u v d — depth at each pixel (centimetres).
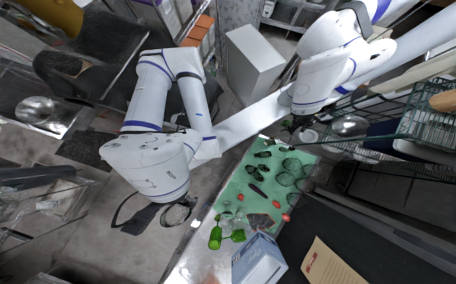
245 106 169.7
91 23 51.2
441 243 64.1
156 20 62.7
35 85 90.1
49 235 150.4
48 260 147.1
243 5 95.2
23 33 47.0
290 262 58.0
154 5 52.1
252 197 69.6
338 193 156.2
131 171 11.4
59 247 148.8
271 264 50.8
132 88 59.5
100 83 53.6
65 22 69.2
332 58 19.8
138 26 57.1
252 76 108.3
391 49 22.7
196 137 28.5
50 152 162.5
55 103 68.8
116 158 9.9
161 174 13.6
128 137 13.6
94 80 52.1
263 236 63.6
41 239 149.8
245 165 71.8
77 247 148.7
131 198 155.5
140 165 11.1
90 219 152.6
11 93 83.0
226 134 80.6
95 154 161.1
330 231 50.8
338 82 24.8
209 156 54.2
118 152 10.0
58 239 149.8
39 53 48.6
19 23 84.4
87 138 163.6
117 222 152.1
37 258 147.3
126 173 11.6
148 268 146.0
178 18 71.5
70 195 132.4
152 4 51.9
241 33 97.8
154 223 152.0
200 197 155.6
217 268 65.4
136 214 17.0
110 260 147.0
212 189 156.8
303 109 31.9
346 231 46.1
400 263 32.0
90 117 104.7
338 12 23.5
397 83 44.9
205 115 48.1
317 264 47.0
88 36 51.4
